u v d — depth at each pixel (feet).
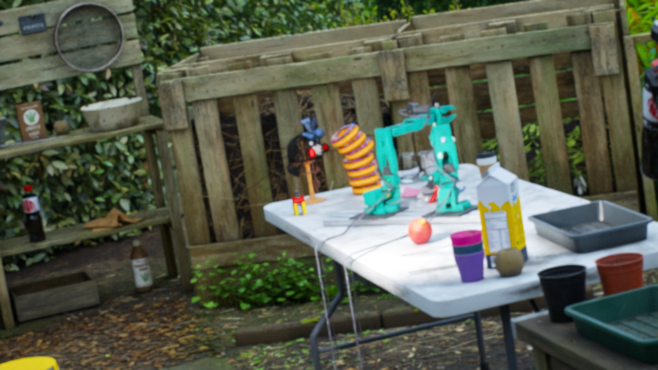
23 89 31.217
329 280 25.819
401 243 16.666
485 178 14.856
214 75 25.518
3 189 31.389
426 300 14.423
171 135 25.873
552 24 25.030
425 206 18.297
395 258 16.058
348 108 26.350
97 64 27.919
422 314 23.200
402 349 22.143
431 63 24.979
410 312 23.221
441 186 17.655
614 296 11.978
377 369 21.434
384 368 21.396
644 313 12.034
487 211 14.914
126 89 33.032
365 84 25.260
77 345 25.167
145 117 28.129
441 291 14.524
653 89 11.685
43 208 31.788
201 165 25.975
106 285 28.904
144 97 28.255
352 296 25.395
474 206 17.399
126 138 32.958
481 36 24.862
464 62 24.903
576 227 16.079
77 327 26.280
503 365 20.755
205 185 26.024
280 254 25.874
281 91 25.479
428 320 23.205
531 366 20.500
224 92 25.544
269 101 27.215
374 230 17.487
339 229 17.826
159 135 27.097
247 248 25.938
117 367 23.607
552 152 25.016
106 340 25.235
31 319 27.288
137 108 27.260
